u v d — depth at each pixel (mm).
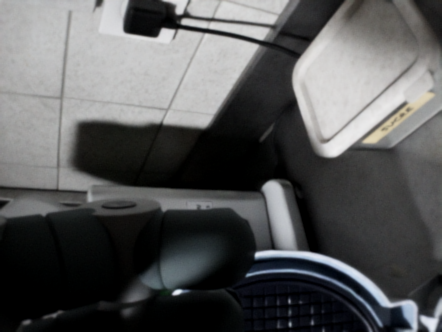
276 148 567
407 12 254
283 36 421
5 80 424
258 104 536
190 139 620
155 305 107
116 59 432
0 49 379
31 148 568
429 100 294
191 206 479
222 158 667
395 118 304
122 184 732
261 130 602
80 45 402
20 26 359
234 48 447
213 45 438
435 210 315
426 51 239
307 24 408
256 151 640
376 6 292
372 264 382
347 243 422
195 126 588
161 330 102
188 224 93
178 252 90
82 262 81
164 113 546
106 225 89
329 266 271
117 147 608
